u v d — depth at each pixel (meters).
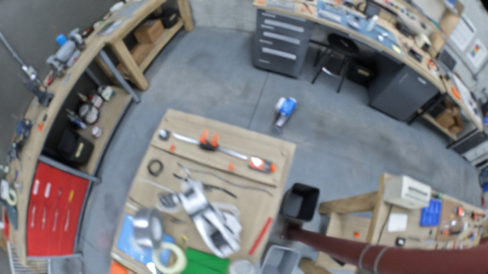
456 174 1.362
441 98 1.025
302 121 1.703
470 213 0.440
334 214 1.121
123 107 1.614
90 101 1.467
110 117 1.573
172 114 0.756
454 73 1.009
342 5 1.190
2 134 0.569
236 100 1.797
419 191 0.462
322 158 1.573
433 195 0.556
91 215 1.404
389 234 0.539
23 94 0.749
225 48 2.077
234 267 0.541
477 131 0.848
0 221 0.423
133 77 1.658
